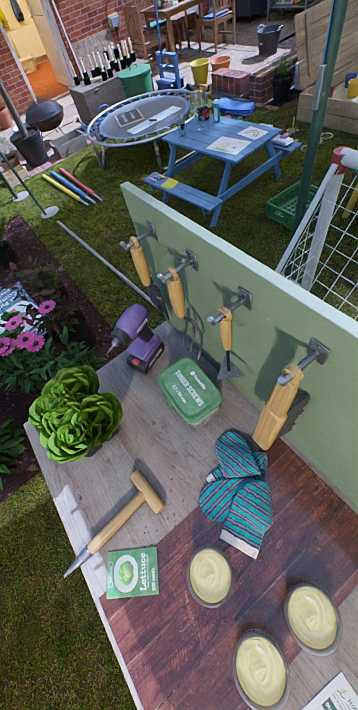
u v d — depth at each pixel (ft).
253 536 2.094
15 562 4.763
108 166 12.062
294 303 1.257
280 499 2.207
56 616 4.274
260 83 12.130
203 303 2.126
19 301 7.732
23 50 24.998
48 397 2.615
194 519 2.244
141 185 10.662
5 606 4.461
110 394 2.564
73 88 13.689
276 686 1.621
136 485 2.397
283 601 1.897
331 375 1.357
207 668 1.798
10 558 4.801
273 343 1.627
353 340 1.101
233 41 17.823
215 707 1.706
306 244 7.413
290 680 1.711
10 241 10.366
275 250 7.530
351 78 10.677
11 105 11.908
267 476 2.308
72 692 3.808
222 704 1.707
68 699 3.776
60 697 3.805
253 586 1.965
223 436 2.527
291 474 2.284
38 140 12.836
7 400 6.566
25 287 5.497
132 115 11.443
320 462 2.141
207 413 2.347
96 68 13.790
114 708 3.658
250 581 1.982
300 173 9.181
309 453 2.214
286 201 8.440
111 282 8.082
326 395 1.501
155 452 2.586
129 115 11.506
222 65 14.051
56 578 4.532
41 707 3.766
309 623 1.731
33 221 10.775
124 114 11.674
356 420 1.414
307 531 2.071
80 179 11.904
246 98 13.410
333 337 1.183
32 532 4.961
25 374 5.598
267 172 9.556
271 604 1.900
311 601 1.782
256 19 20.202
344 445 1.672
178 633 1.910
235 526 2.146
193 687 1.766
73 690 3.811
